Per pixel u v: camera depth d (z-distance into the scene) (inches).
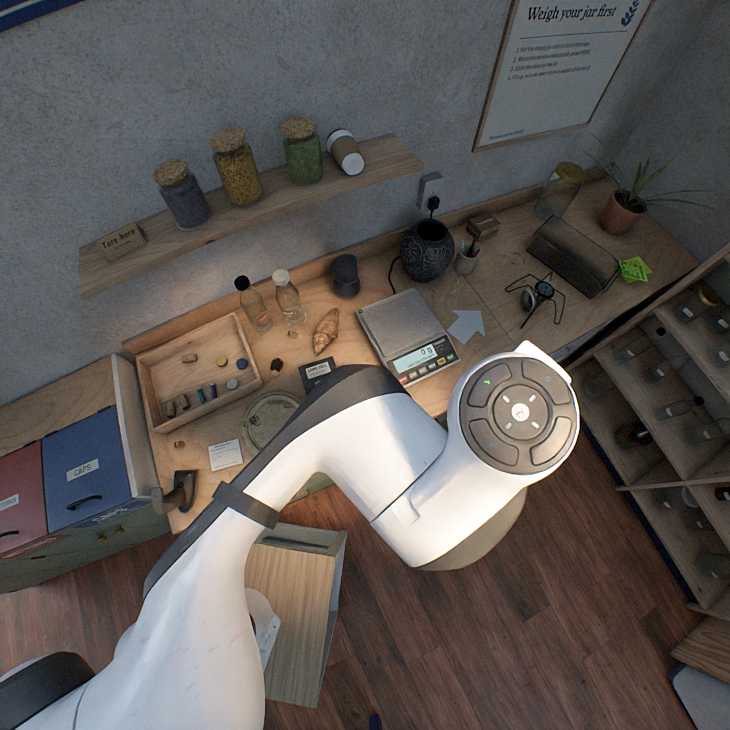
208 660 5.95
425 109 28.19
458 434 7.07
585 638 49.10
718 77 30.52
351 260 36.04
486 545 7.85
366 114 26.51
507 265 42.13
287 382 36.33
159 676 5.52
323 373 33.70
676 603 49.71
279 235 34.71
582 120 36.67
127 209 24.31
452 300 40.00
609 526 57.26
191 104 20.12
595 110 35.57
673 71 34.55
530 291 36.38
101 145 19.46
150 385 35.72
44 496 29.60
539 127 35.16
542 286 35.62
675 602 49.81
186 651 5.92
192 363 37.44
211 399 35.44
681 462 44.89
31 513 28.75
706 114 33.56
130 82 17.27
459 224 45.46
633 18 25.72
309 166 24.35
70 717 5.10
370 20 19.85
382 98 25.69
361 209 36.55
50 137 17.44
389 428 8.99
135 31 15.22
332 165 27.05
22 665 7.85
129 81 17.20
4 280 23.30
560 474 62.56
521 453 6.39
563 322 38.09
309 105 23.87
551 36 25.10
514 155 38.38
